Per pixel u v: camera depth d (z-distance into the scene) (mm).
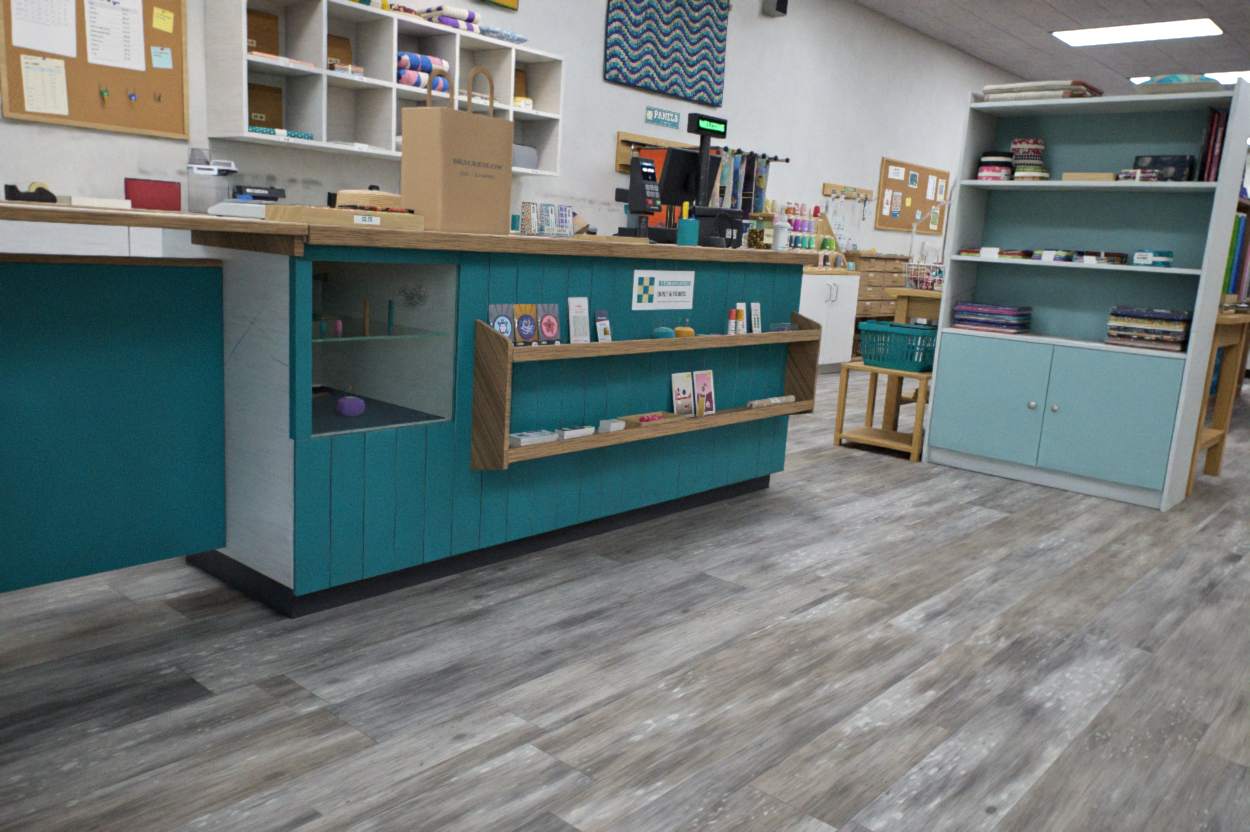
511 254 2550
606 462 2982
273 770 1668
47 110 3579
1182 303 4014
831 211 7910
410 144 2439
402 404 2644
